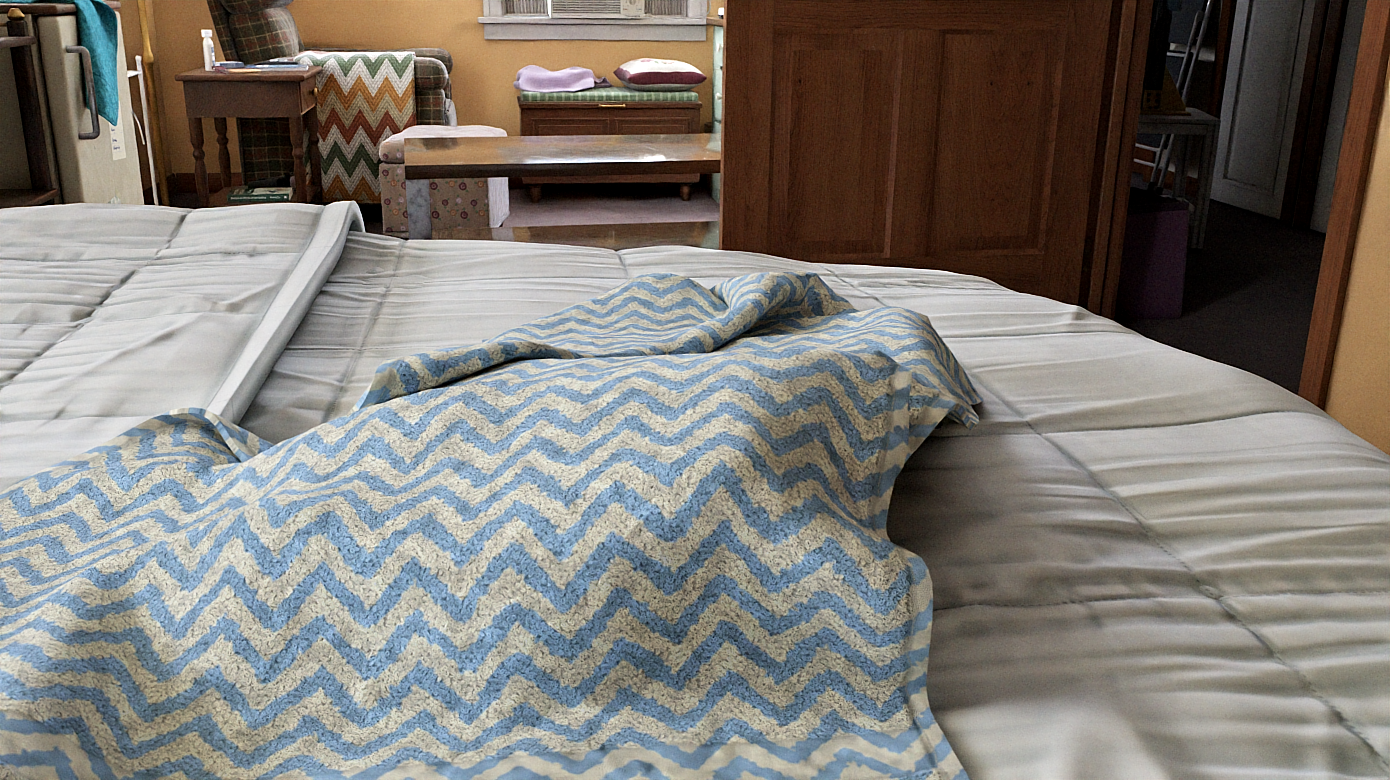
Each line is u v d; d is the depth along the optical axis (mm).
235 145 5377
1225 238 4709
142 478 616
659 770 463
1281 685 548
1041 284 3257
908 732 493
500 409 562
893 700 507
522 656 487
